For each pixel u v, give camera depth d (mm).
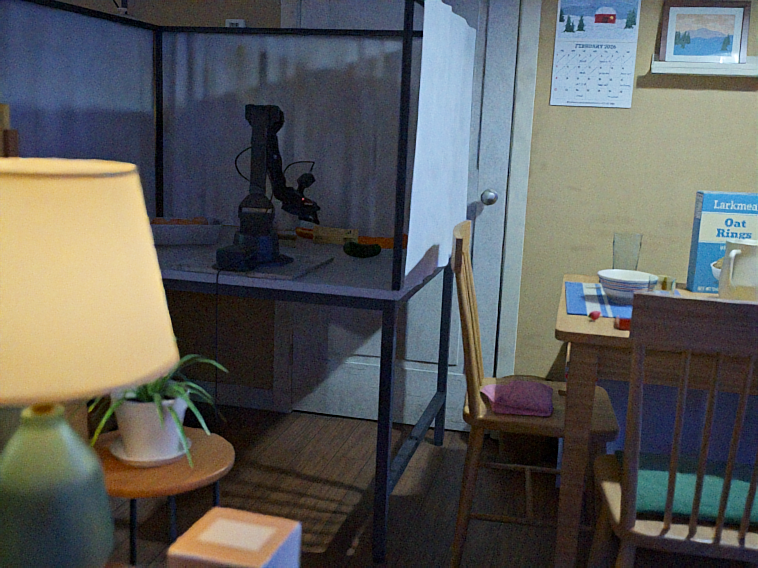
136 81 3109
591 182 3024
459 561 2246
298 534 1026
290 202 2677
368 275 2346
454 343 3255
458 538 2233
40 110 2618
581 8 2924
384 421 2224
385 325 2177
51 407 956
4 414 1253
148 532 2416
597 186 3022
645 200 2992
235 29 3108
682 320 1445
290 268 2333
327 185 3167
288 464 2937
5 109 1462
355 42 3051
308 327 3380
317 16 3154
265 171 2401
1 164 985
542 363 3181
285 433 3225
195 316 3487
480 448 2209
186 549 953
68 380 825
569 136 3015
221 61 3185
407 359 3311
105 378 848
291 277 2221
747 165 2894
